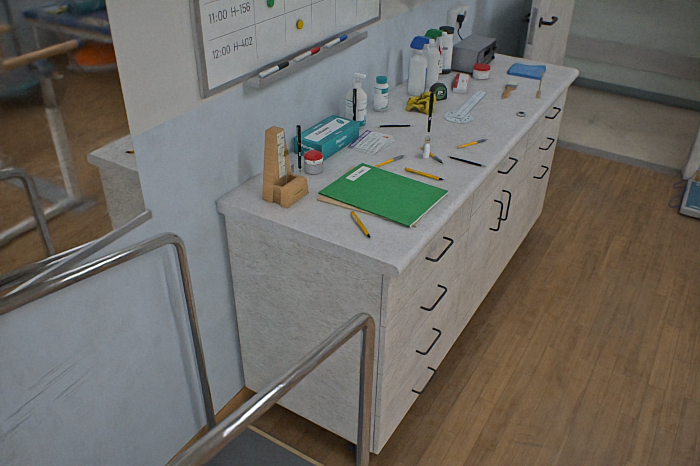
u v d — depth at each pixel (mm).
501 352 2550
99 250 1479
